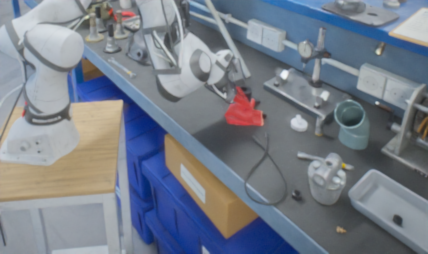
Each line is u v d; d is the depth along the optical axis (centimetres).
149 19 112.2
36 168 99.1
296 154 106.8
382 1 131.3
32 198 91.2
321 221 86.4
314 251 81.9
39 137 100.1
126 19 197.4
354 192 91.0
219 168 105.4
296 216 87.7
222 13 183.5
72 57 91.3
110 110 122.7
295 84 136.5
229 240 110.7
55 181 94.9
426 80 112.9
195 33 186.8
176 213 131.3
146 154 146.5
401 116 121.7
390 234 83.1
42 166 99.8
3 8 465.9
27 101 99.0
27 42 91.2
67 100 103.4
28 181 95.0
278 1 137.9
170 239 141.9
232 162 104.2
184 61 106.7
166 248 142.0
